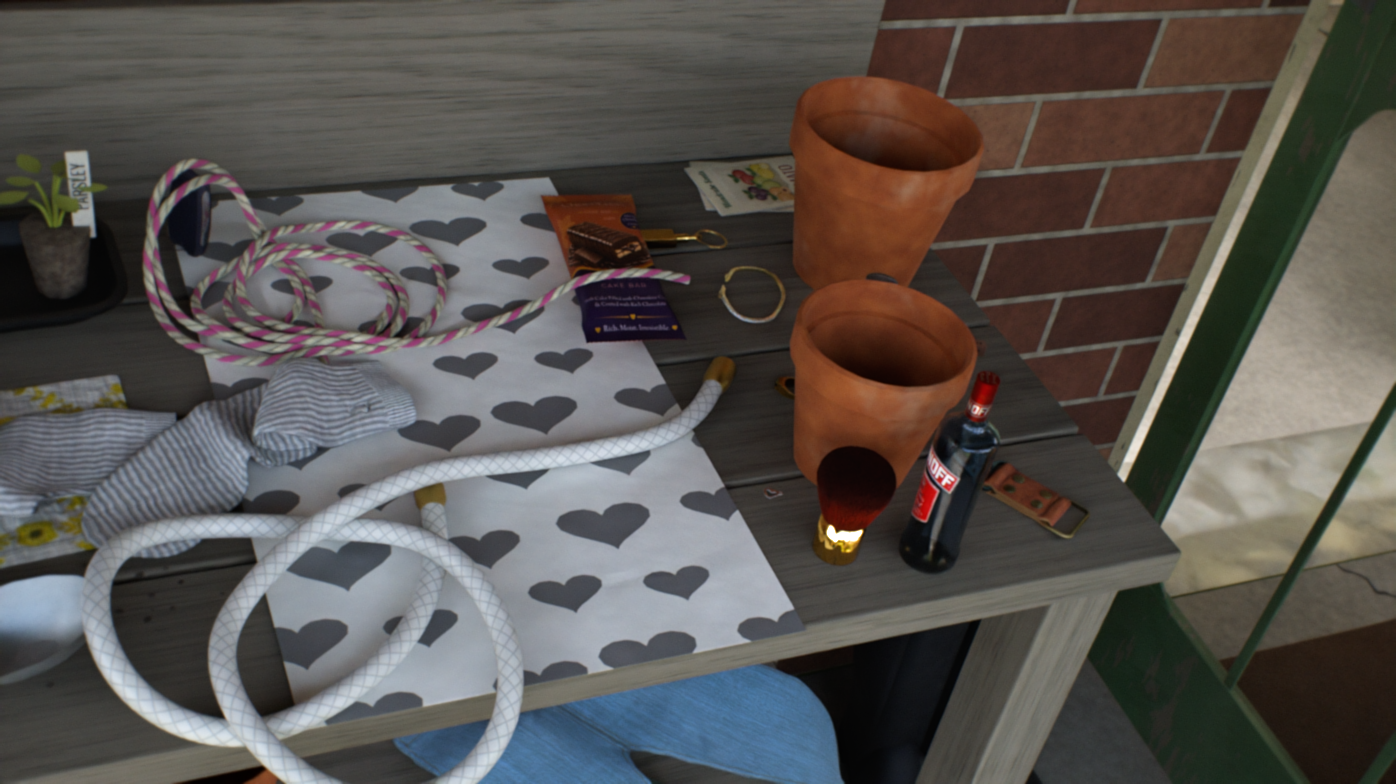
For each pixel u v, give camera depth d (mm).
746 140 1429
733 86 1384
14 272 1141
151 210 1131
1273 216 1760
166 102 1197
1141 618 2065
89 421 1025
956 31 1481
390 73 1251
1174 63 1614
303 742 892
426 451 1067
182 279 1169
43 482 978
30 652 887
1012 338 1806
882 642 1813
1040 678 1198
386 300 1187
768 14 1348
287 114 1242
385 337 1128
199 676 897
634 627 976
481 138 1323
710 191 1373
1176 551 1115
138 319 1126
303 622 937
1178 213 1770
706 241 1320
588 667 946
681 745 1628
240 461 1002
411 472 996
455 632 950
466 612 963
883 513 1095
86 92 1169
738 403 1162
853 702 1950
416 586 973
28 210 1203
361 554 986
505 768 1532
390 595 964
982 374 972
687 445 1115
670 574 1016
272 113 1236
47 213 1092
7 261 1150
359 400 1079
